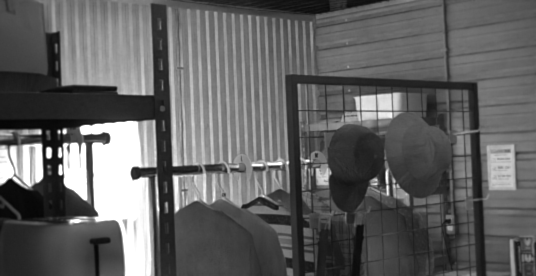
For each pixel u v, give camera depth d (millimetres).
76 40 4743
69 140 2394
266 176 5620
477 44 5086
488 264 5073
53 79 1531
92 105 1578
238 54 5506
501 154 4976
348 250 2818
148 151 5014
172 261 1678
